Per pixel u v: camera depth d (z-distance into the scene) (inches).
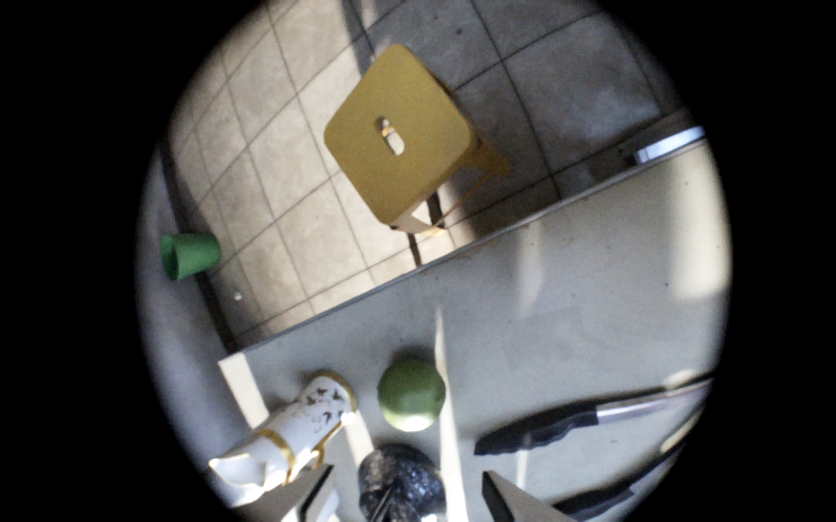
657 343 8.06
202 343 55.64
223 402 55.23
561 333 9.06
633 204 7.57
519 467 10.68
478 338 10.08
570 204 8.18
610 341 8.57
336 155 23.17
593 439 9.40
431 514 10.30
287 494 2.66
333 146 23.11
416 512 9.88
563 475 10.10
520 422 10.03
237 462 8.95
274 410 15.35
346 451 13.92
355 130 22.15
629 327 8.28
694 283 7.34
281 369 14.22
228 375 16.39
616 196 7.69
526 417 10.11
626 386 8.65
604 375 8.84
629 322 8.25
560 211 8.31
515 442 9.54
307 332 12.91
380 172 22.20
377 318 11.38
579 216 8.16
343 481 14.69
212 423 51.20
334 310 12.04
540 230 8.62
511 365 9.88
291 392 14.36
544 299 9.02
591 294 8.49
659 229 7.45
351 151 22.66
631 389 8.61
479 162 24.01
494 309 9.65
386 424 12.49
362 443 13.35
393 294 10.88
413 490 10.24
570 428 8.90
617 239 7.92
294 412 10.46
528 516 2.53
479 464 11.28
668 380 8.12
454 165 20.90
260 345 14.43
